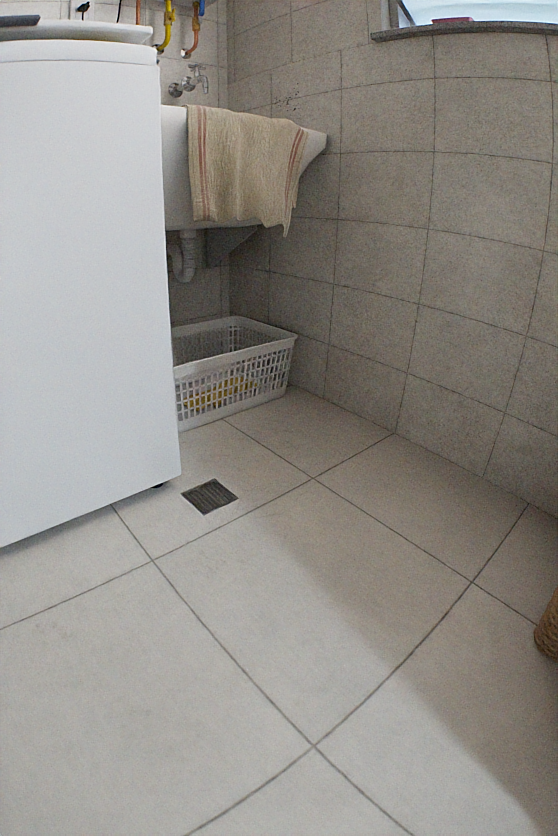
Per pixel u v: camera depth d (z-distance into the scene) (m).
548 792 0.311
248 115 0.807
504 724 0.433
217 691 0.537
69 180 0.546
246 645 0.607
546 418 0.785
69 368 0.685
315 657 0.583
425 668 0.545
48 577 0.721
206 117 0.750
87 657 0.579
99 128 0.531
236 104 1.212
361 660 0.571
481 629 0.592
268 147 0.869
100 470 0.812
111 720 0.489
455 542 0.783
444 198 0.813
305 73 0.947
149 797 0.393
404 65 0.717
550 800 0.297
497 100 0.594
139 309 0.721
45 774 0.403
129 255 0.664
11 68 0.403
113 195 0.599
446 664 0.545
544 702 0.444
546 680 0.477
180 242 1.405
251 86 1.124
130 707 0.509
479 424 0.942
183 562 0.767
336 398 1.340
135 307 0.714
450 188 0.790
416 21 0.679
